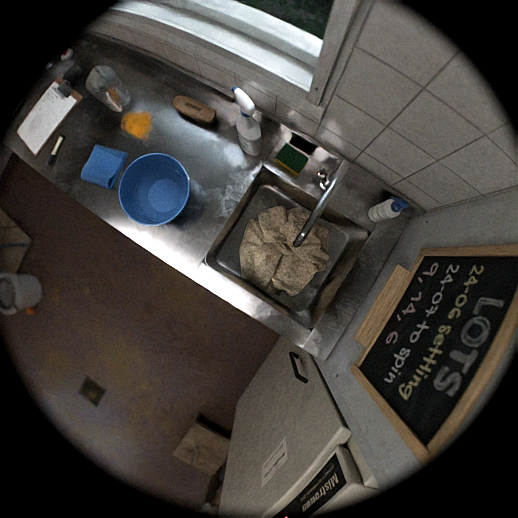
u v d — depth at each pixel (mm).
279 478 616
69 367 1698
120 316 1716
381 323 639
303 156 834
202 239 857
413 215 813
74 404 1682
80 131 880
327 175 789
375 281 850
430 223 712
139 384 1691
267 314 843
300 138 794
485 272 413
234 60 597
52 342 1708
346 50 418
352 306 842
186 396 1685
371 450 425
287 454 669
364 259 850
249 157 870
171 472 1653
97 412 1679
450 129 439
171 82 887
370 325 640
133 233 859
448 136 458
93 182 856
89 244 1743
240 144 864
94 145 877
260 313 843
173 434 1671
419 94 414
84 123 882
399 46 351
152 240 858
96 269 1734
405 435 361
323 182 831
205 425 1674
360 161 752
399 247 824
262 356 1697
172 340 1706
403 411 409
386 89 452
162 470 1654
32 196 1765
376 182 772
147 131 877
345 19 341
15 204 1764
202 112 832
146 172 832
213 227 858
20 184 1772
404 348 512
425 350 452
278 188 1014
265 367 1471
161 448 1664
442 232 630
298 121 746
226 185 865
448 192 618
